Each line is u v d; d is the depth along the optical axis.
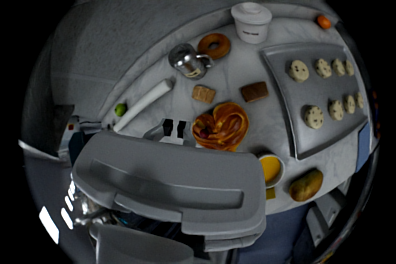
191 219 0.052
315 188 0.134
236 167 0.084
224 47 0.218
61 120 0.208
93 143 0.074
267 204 0.237
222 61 0.255
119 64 0.289
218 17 0.191
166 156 0.083
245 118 0.215
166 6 0.133
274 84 0.209
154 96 0.317
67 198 1.186
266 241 0.964
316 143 0.167
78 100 0.298
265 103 0.226
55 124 0.165
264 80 0.219
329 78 0.113
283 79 0.195
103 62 0.226
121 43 0.199
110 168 0.066
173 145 0.093
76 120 0.388
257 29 0.148
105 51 0.187
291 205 0.200
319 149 0.155
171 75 0.325
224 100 0.267
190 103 0.306
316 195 0.156
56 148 0.162
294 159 0.202
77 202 2.389
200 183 0.071
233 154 0.094
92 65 0.198
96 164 0.064
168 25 0.210
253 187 0.071
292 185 0.193
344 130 0.101
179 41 0.279
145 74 0.378
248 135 0.252
